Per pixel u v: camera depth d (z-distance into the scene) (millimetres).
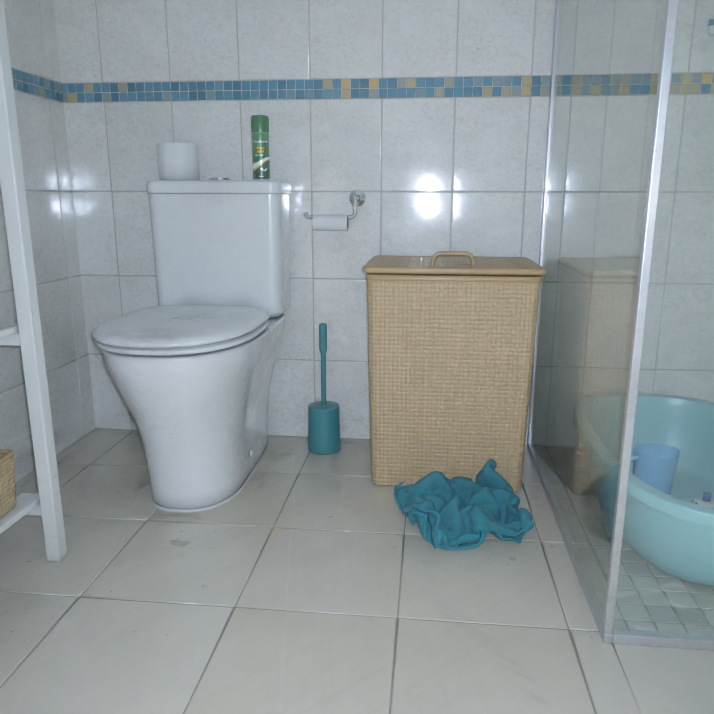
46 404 1289
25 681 1018
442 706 970
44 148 1814
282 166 1879
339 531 1481
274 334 1731
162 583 1278
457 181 1838
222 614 1184
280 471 1807
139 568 1330
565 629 1147
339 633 1132
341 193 1880
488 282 1548
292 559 1365
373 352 1623
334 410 1907
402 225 1882
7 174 1172
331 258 1926
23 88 1715
